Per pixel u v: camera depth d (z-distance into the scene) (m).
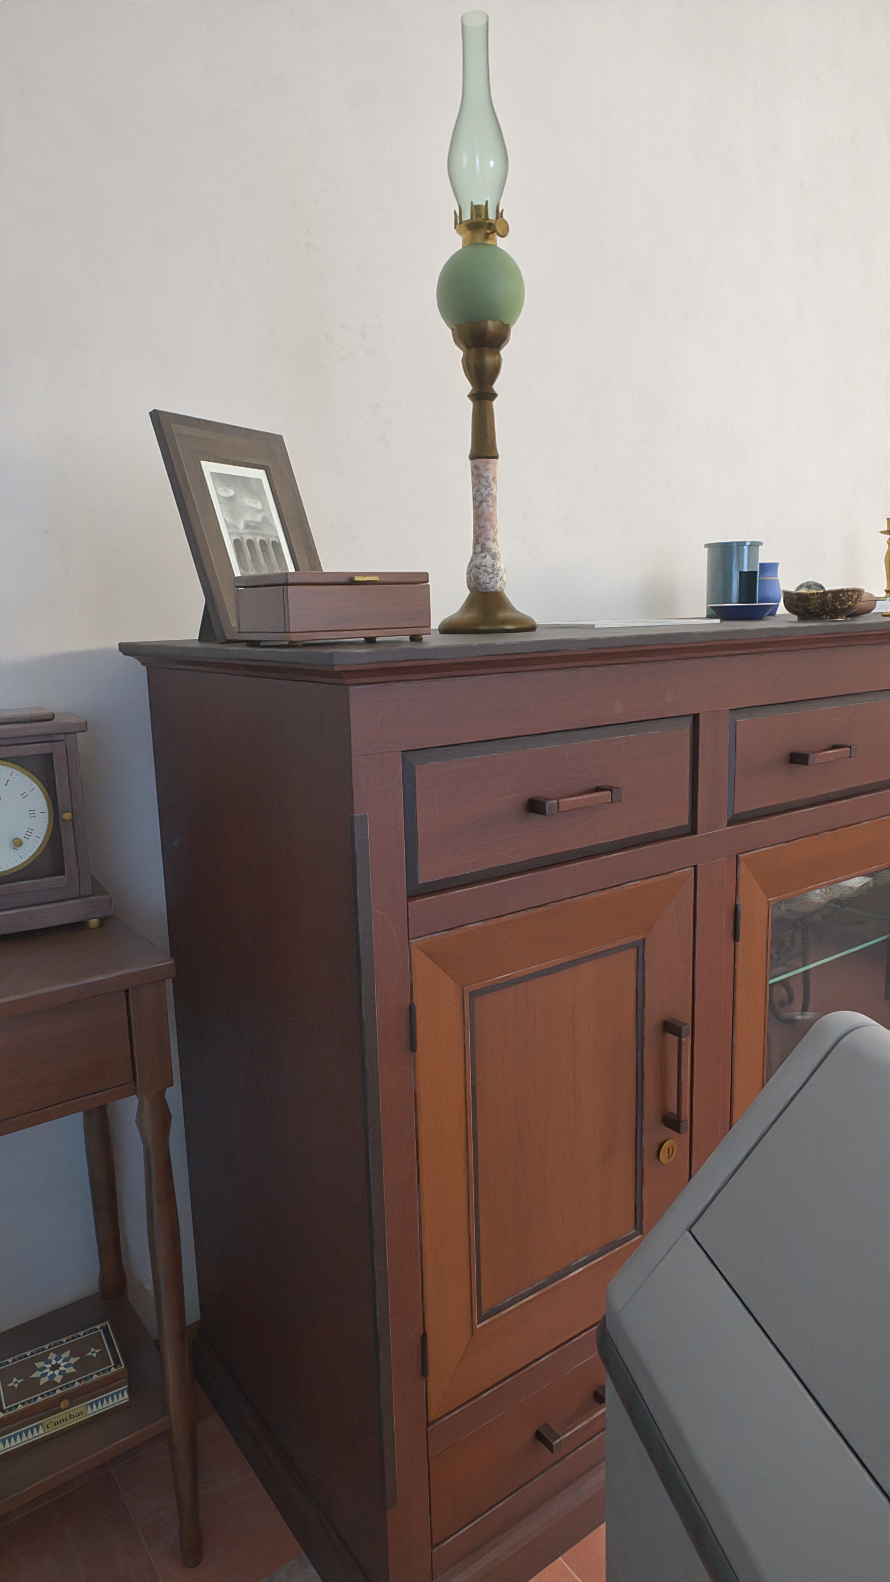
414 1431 1.058
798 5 1.923
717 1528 0.554
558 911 1.086
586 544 1.782
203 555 1.107
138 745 1.349
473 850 1.003
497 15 1.531
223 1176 1.331
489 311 1.177
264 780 1.061
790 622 1.358
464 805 0.988
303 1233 1.134
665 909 1.199
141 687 1.341
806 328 2.064
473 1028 1.049
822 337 2.099
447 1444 1.088
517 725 1.012
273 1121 1.163
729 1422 0.574
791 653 1.266
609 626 1.356
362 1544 1.111
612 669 1.082
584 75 1.643
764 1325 0.596
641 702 1.115
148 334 1.287
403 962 0.967
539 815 1.050
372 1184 0.979
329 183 1.405
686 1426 0.595
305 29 1.356
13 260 1.184
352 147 1.419
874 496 2.286
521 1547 1.161
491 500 1.245
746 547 1.749
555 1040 1.128
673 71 1.757
